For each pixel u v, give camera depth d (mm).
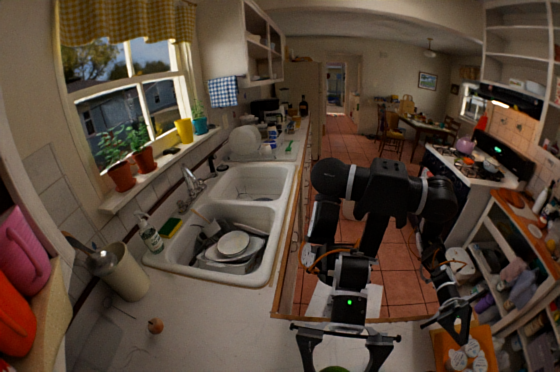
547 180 643
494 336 735
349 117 6527
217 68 987
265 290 550
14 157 98
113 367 302
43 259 130
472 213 1111
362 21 2192
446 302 323
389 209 464
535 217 652
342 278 299
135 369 318
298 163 1241
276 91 2795
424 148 4009
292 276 1308
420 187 424
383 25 2204
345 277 298
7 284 56
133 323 431
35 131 229
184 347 398
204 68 989
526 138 819
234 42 885
